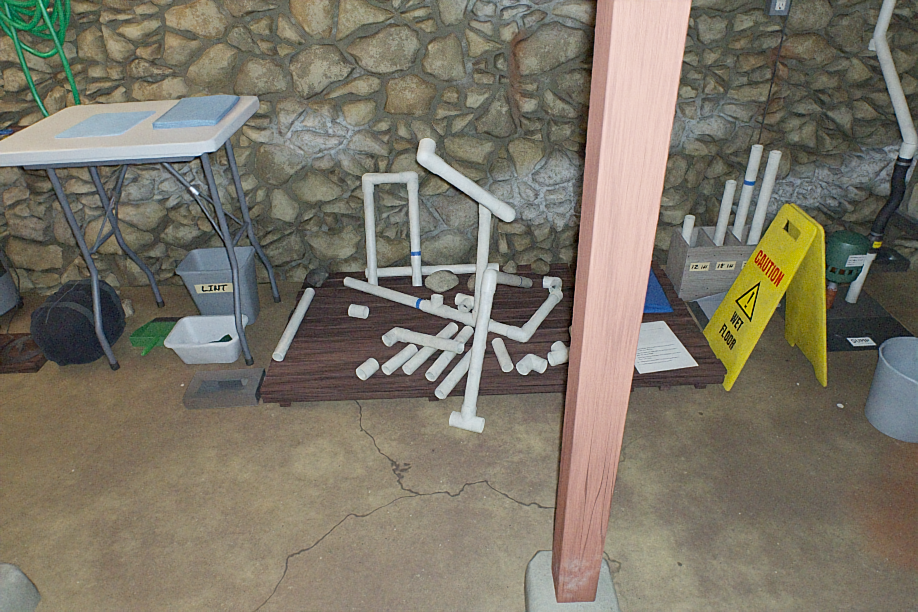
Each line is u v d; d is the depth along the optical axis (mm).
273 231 2720
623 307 882
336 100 2479
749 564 1510
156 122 1900
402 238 2751
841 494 1675
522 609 1441
